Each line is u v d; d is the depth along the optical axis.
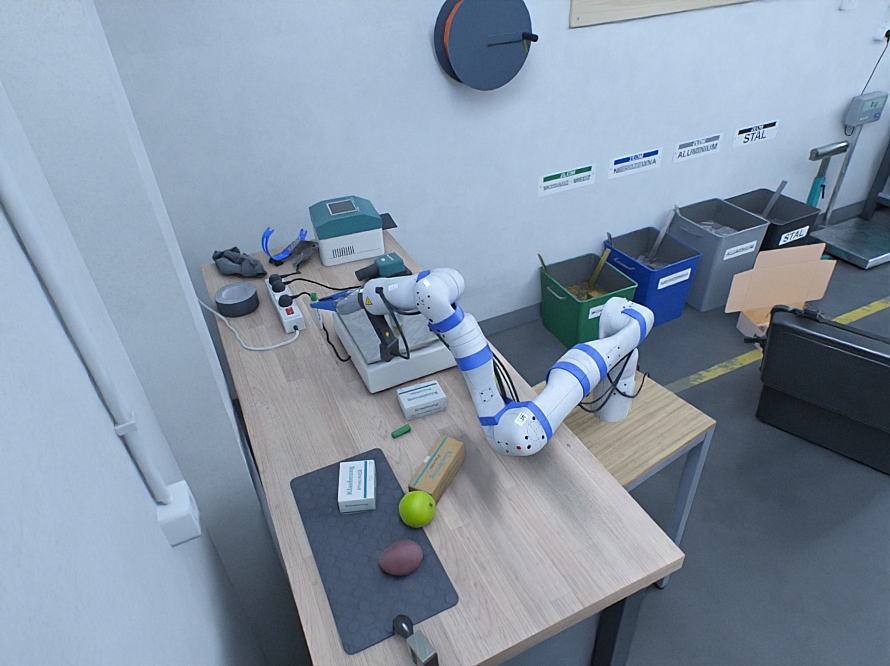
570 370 1.208
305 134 2.177
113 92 0.855
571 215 2.927
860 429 2.207
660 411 1.539
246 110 2.050
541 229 2.891
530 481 1.228
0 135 0.687
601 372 1.243
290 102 2.098
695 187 3.201
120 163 0.873
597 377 1.238
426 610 1.013
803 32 2.958
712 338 2.983
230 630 1.201
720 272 3.032
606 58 2.554
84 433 0.645
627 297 2.811
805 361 2.012
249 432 1.385
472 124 2.443
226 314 1.779
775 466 2.312
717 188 3.279
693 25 2.657
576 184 2.837
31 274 0.636
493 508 1.179
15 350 0.522
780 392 2.348
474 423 1.372
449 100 2.347
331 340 1.664
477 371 1.121
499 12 2.076
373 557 1.100
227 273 1.975
